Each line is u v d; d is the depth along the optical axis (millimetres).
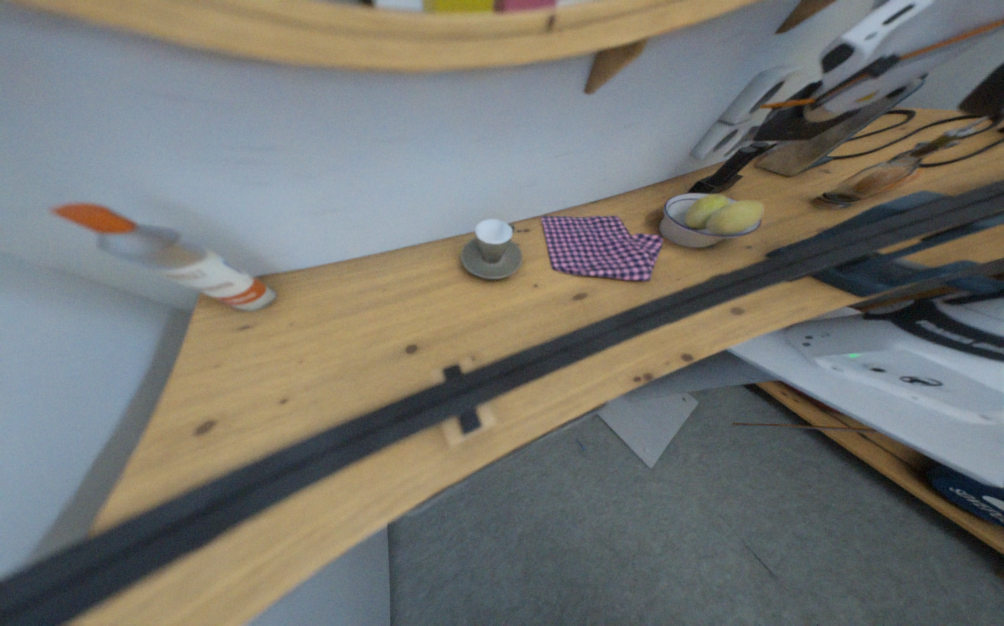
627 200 667
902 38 440
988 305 471
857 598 941
